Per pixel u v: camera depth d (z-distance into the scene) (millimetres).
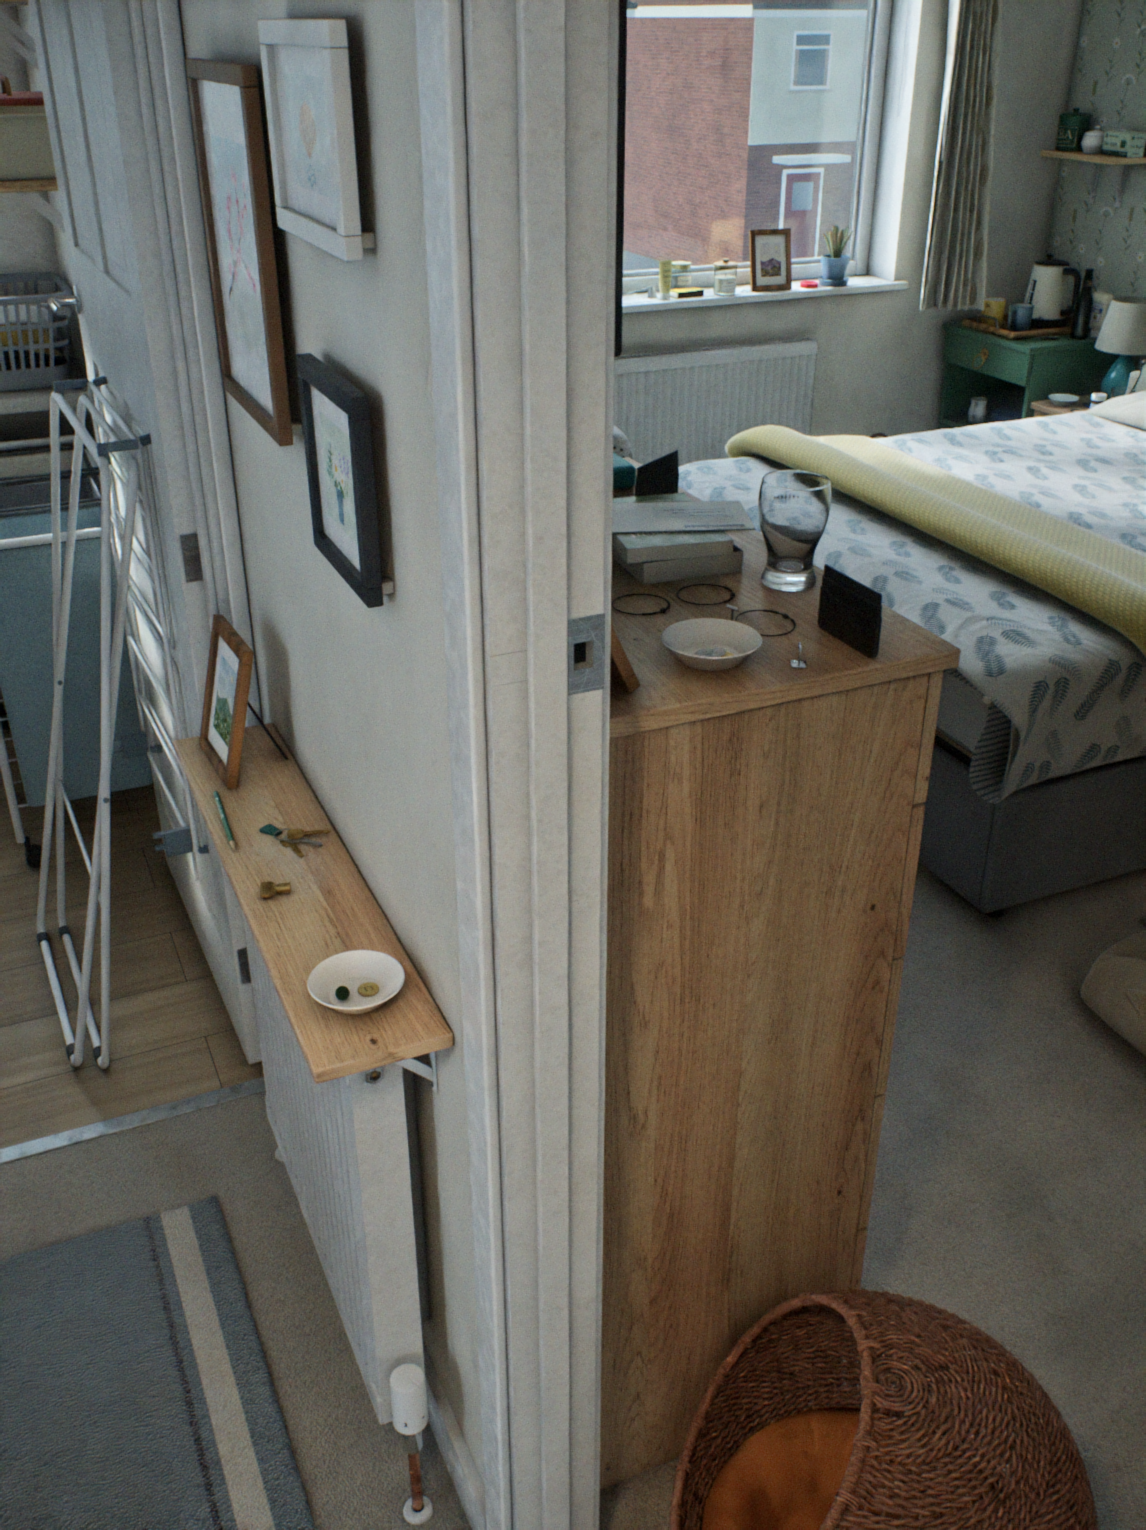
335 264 1313
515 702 1147
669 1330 1777
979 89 4630
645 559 1623
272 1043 2087
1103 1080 2583
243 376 1702
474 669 1131
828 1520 1456
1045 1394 1654
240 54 1495
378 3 1064
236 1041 2682
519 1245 1430
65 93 2267
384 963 1534
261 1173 2376
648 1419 1841
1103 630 2806
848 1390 1879
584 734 1189
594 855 1250
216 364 1930
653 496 1788
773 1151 1709
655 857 1427
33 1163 2397
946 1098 2540
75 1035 2698
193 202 1831
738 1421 1838
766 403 4902
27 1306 2121
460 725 1181
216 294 1724
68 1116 2500
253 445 1841
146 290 1964
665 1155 1630
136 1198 2326
